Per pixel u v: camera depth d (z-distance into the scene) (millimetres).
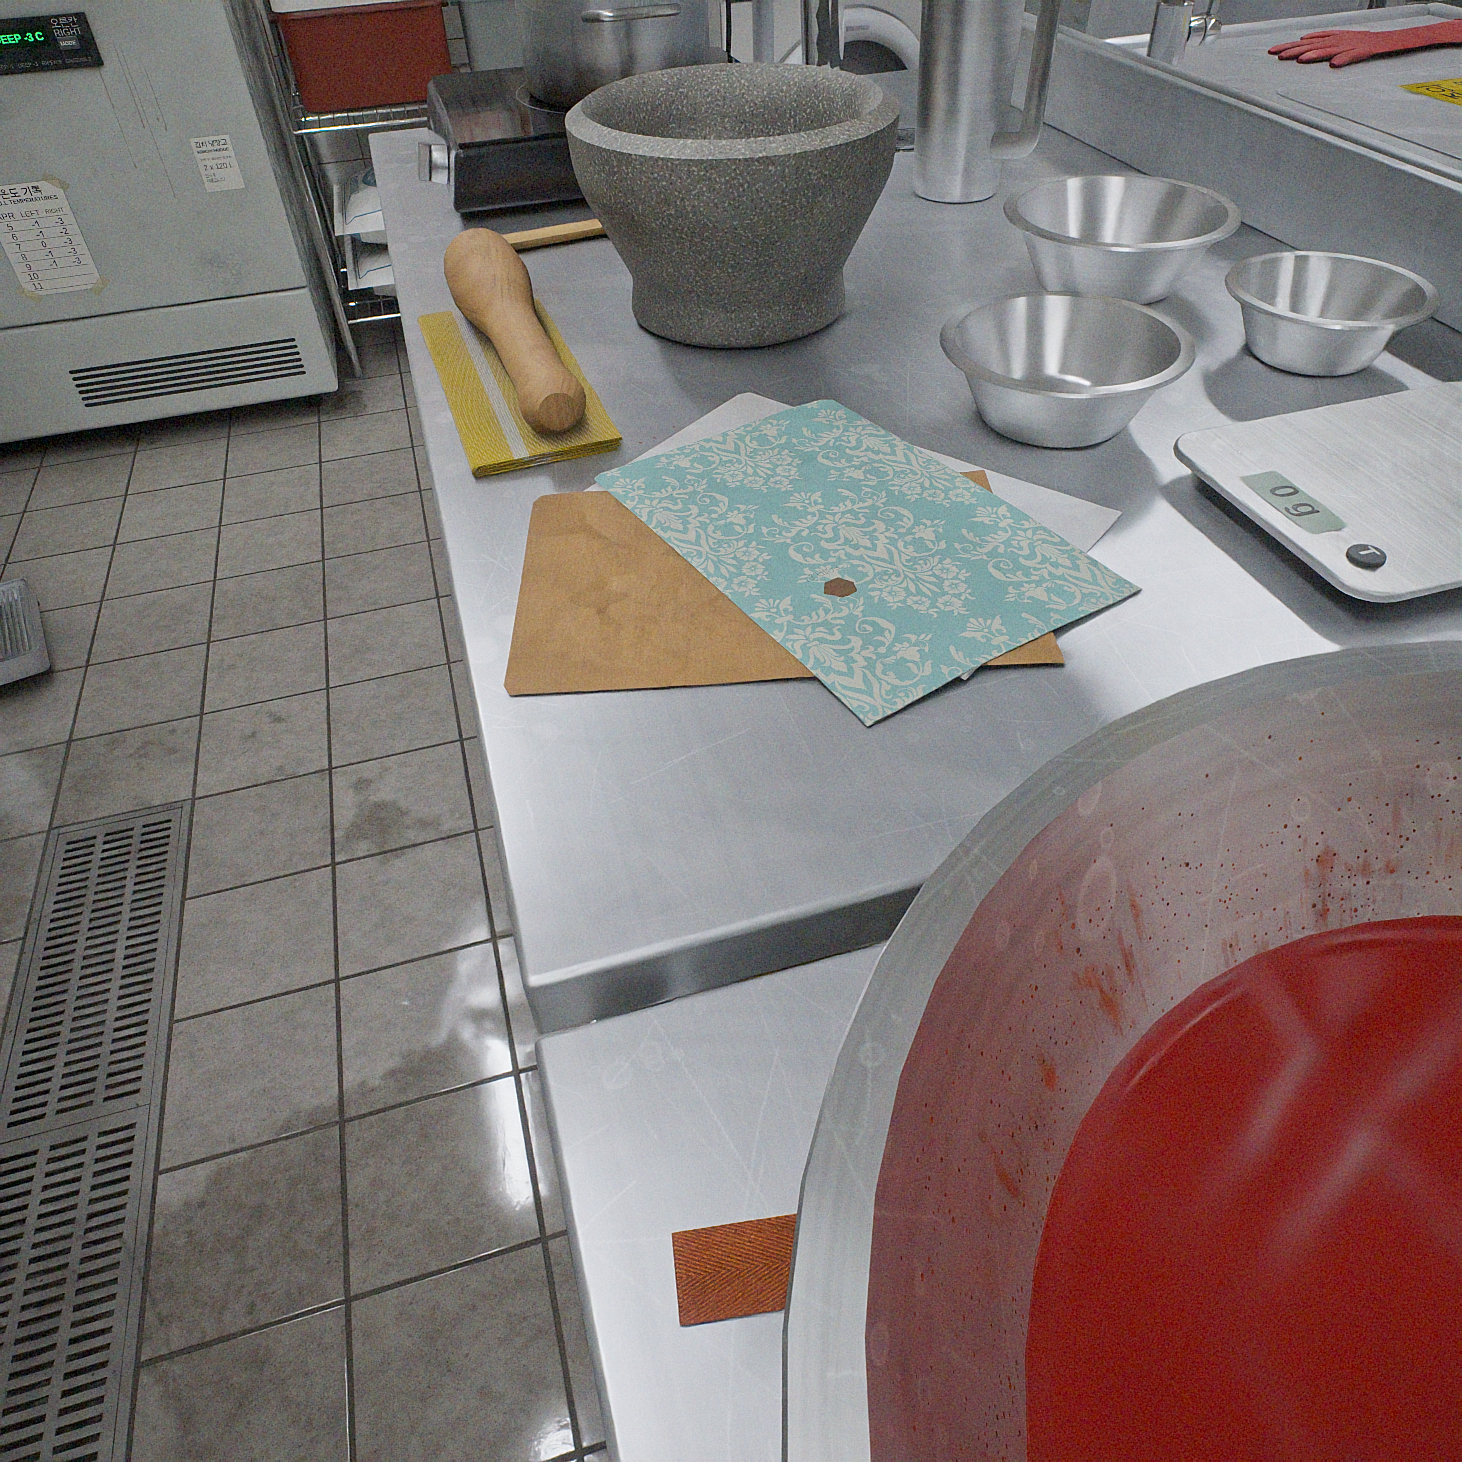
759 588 548
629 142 671
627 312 827
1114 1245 258
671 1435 282
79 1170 1228
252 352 2449
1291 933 318
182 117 2130
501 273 734
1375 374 709
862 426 672
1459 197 728
